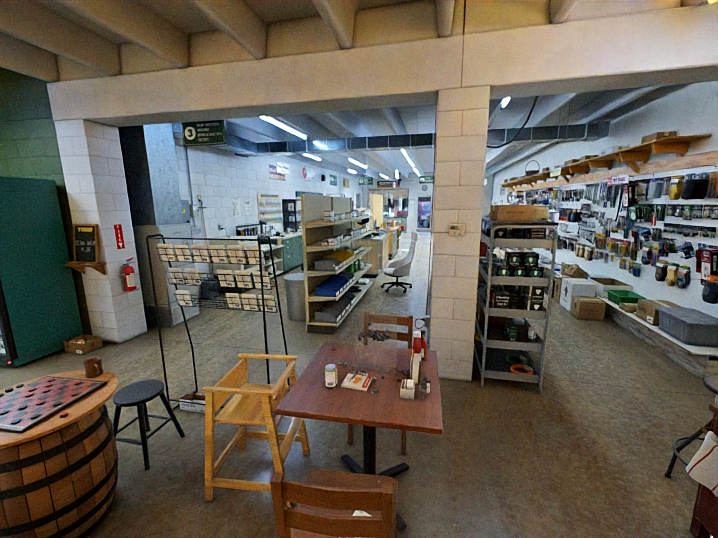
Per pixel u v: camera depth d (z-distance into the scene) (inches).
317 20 113.40
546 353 145.64
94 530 68.69
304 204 159.10
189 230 190.92
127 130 165.44
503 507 72.71
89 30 120.63
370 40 110.78
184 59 124.10
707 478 59.23
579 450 89.11
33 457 58.47
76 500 63.38
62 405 63.03
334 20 94.68
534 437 94.04
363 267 231.77
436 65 105.95
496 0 100.71
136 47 130.56
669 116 166.37
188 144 163.95
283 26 116.33
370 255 290.15
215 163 248.24
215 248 94.15
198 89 125.92
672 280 154.62
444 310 120.49
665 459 85.99
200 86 125.51
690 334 127.61
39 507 59.56
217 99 124.95
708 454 58.80
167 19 114.05
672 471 82.23
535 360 139.32
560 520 69.75
